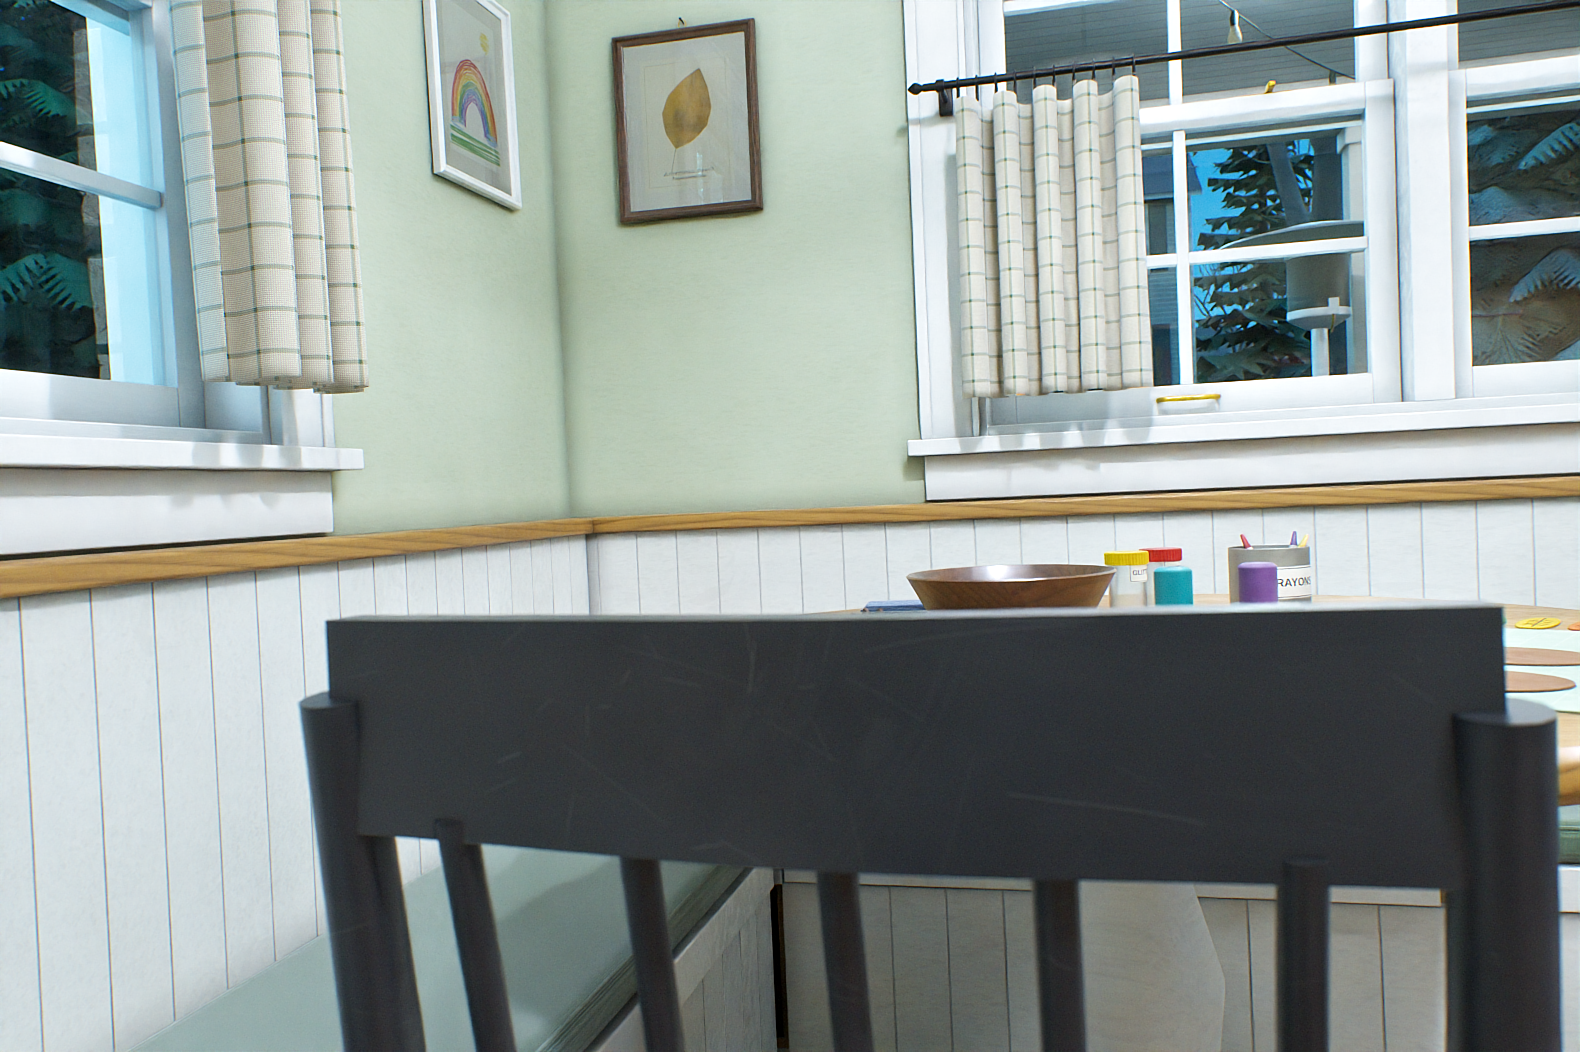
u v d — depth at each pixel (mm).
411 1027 460
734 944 1627
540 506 2309
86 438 1213
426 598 1774
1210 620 344
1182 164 2222
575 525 2251
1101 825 352
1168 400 2204
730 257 2342
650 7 2362
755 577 2282
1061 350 2058
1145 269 2044
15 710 1102
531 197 2323
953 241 2225
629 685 393
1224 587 2087
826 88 2287
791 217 2311
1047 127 2043
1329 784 340
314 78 1453
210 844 1332
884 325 2277
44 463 1164
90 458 1216
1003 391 2172
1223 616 344
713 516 2280
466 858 424
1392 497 2005
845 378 2298
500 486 2156
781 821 376
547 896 1440
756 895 1694
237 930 1369
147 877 1244
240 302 1349
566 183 2416
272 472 1534
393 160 1862
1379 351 2151
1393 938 1625
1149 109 2227
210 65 1345
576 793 403
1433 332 2060
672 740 388
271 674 1438
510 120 2218
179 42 1309
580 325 2419
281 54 1392
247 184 1335
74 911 1157
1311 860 341
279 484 1546
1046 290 2055
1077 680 352
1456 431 2042
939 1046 1773
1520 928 328
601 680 397
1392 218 2139
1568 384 2085
